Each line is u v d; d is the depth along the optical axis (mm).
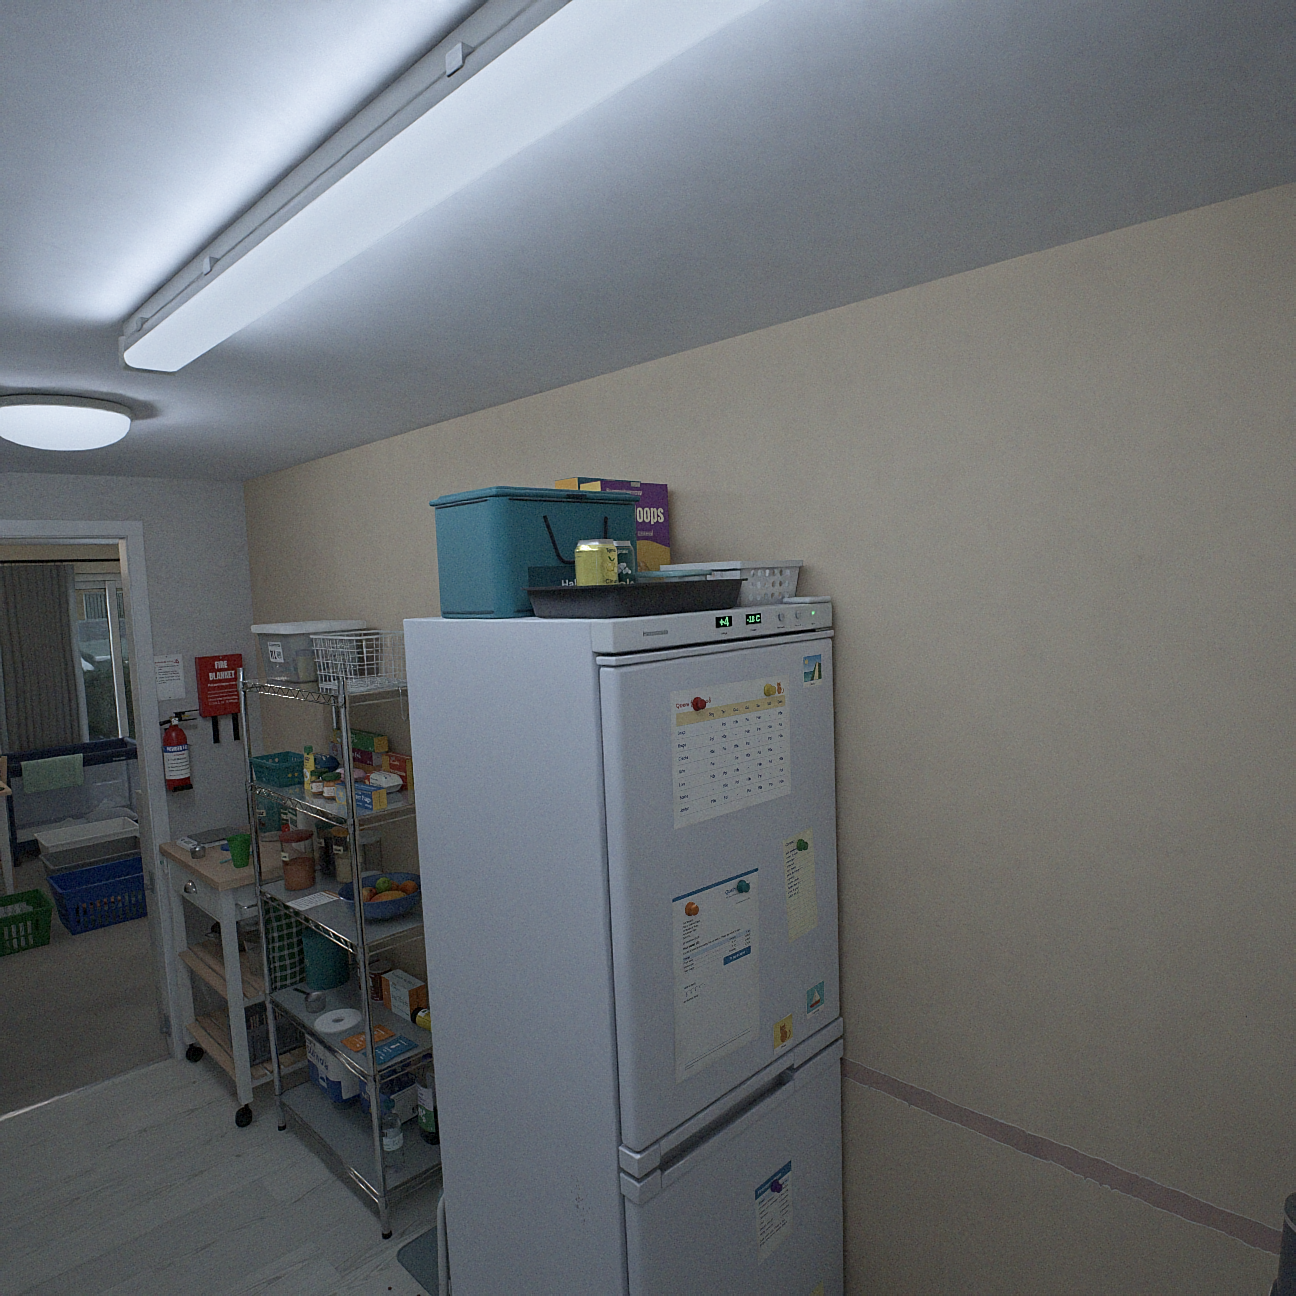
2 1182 2735
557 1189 1446
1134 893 1297
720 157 981
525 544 1457
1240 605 1169
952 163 1014
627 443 1978
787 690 1515
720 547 1812
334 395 2100
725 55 784
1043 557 1351
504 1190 1566
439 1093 1704
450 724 1549
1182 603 1219
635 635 1258
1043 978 1407
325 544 3103
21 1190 2696
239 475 3415
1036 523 1354
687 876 1349
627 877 1259
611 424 2010
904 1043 1603
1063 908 1375
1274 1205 1194
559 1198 1444
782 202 1109
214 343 1333
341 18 706
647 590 1314
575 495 1515
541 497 1484
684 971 1350
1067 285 1288
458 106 717
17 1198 2658
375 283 1341
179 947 3394
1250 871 1187
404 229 1142
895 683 1553
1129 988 1313
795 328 1634
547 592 1363
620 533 1609
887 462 1526
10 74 750
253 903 3026
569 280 1370
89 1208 2611
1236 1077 1218
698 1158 1384
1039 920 1404
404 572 2728
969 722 1461
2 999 4043
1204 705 1211
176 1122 3050
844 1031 1696
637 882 1272
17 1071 3406
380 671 2895
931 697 1506
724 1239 1443
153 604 3373
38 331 1481
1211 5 724
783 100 864
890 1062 1627
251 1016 3267
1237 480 1159
